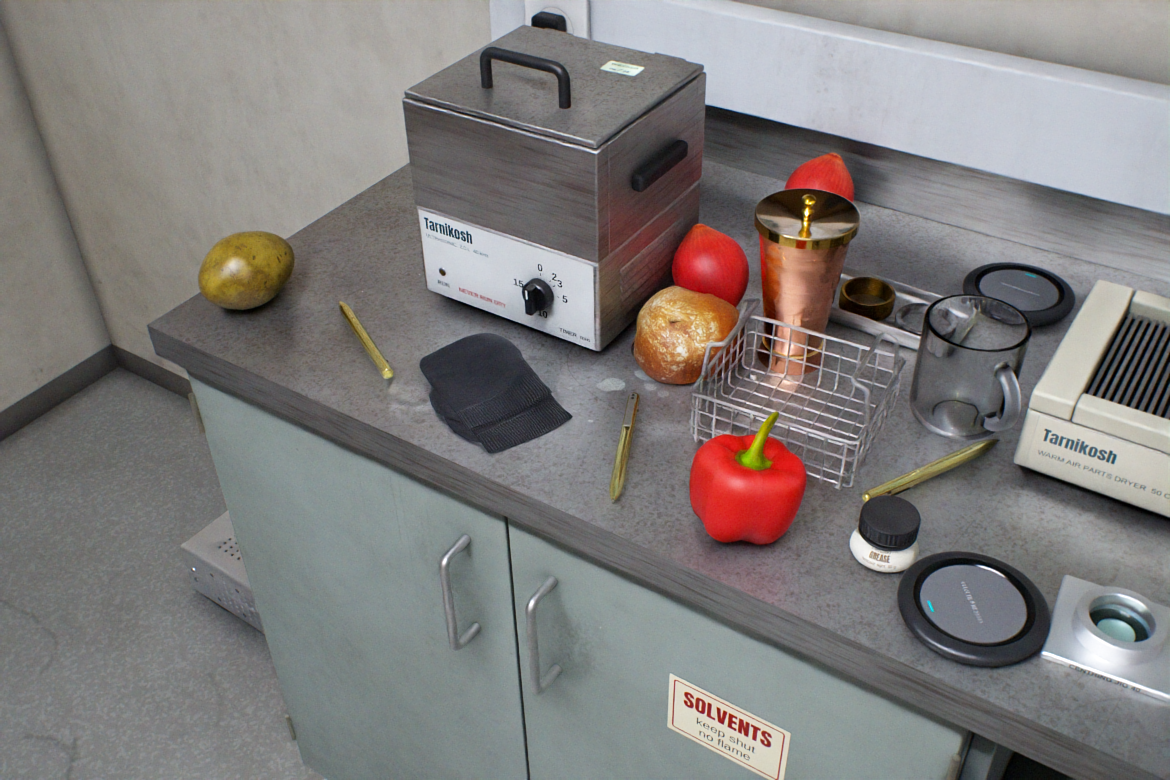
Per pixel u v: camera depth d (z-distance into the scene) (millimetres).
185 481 2216
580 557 953
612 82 995
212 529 1951
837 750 899
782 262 944
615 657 1005
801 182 1163
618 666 1010
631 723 1049
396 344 1072
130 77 1908
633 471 926
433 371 1022
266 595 1351
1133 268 1123
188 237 2074
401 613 1185
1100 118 1030
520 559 1005
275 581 1316
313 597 1282
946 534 861
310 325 1101
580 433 965
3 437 2328
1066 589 808
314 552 1221
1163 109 997
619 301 1031
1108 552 842
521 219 997
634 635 970
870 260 1159
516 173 971
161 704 1812
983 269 1115
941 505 885
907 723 836
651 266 1056
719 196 1270
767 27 1164
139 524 2128
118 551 2075
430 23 1476
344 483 1106
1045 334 1053
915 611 788
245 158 1852
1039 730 734
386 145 1648
